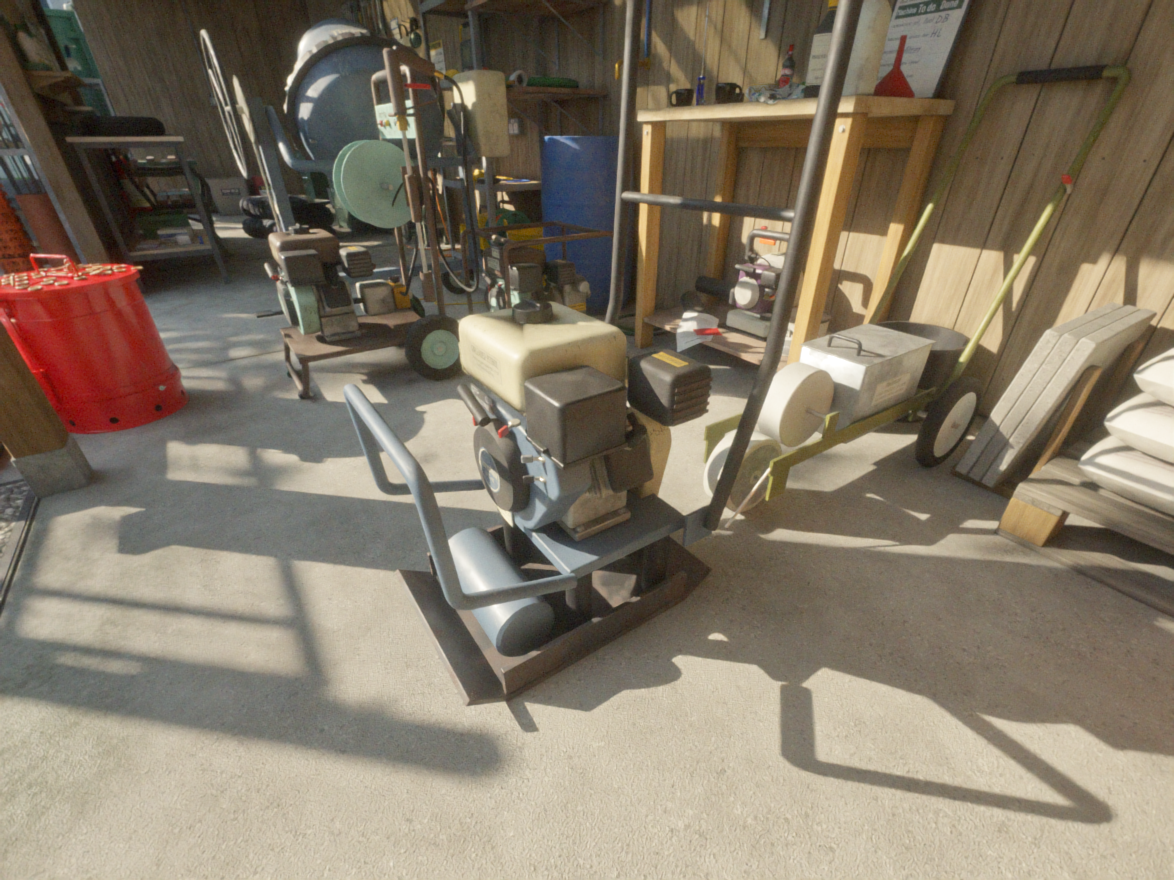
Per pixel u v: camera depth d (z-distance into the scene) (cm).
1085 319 122.9
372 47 203.2
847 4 61.0
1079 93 132.8
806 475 145.7
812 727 83.7
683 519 97.4
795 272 75.7
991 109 147.7
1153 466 105.7
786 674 91.9
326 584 111.4
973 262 162.0
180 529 127.6
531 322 83.4
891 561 116.1
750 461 122.5
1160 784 75.9
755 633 99.6
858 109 132.4
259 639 99.3
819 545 120.8
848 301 198.0
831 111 66.0
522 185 325.9
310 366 218.8
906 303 181.5
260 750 81.2
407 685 90.7
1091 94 131.1
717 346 196.4
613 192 247.1
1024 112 142.3
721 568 114.6
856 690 89.2
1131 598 106.3
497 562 97.6
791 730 83.3
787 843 70.0
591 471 82.5
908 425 170.2
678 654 95.7
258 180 666.4
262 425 173.9
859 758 79.4
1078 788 75.6
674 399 76.5
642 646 97.2
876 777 77.1
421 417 177.9
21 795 75.9
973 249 161.0
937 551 118.7
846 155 138.7
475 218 274.0
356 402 77.7
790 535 123.9
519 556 114.7
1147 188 128.9
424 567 115.6
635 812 73.3
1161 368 100.2
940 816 72.6
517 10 264.8
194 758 80.3
